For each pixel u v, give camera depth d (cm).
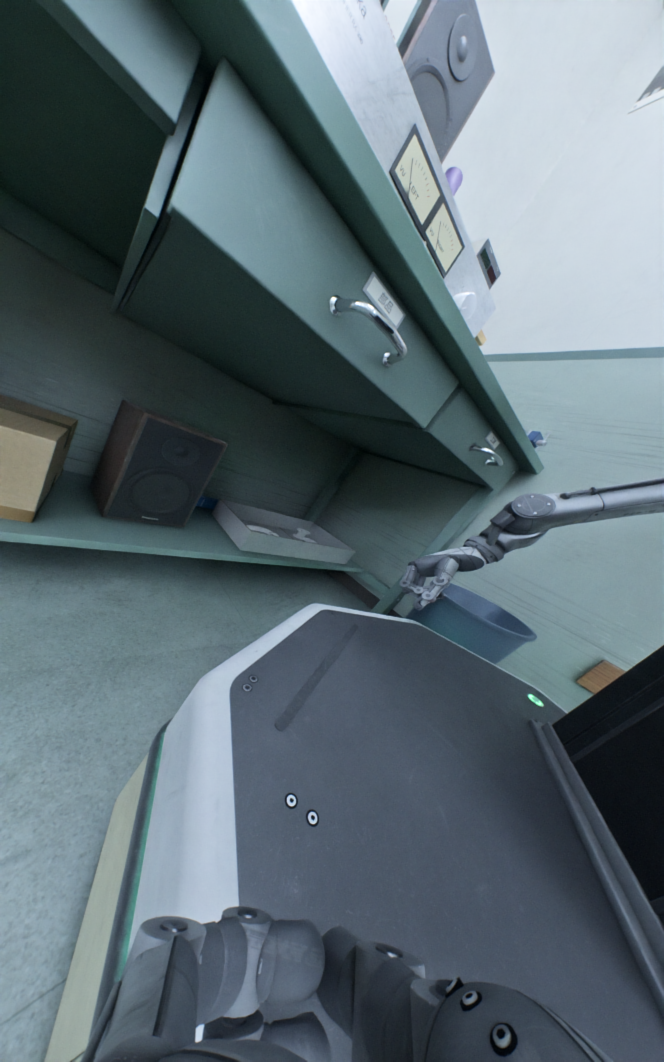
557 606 70.0
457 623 59.6
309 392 58.9
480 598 77.6
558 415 78.9
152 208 22.0
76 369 68.5
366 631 39.7
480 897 15.7
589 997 13.6
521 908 16.0
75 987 16.8
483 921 14.7
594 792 24.2
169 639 53.2
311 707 23.3
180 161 27.5
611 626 63.0
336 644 33.6
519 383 87.8
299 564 81.6
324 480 130.0
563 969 14.2
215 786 15.7
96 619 50.8
